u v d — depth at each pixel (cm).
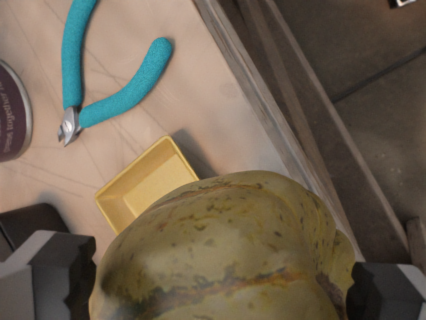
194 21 21.6
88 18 24.9
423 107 93.2
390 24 92.2
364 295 8.8
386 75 95.2
